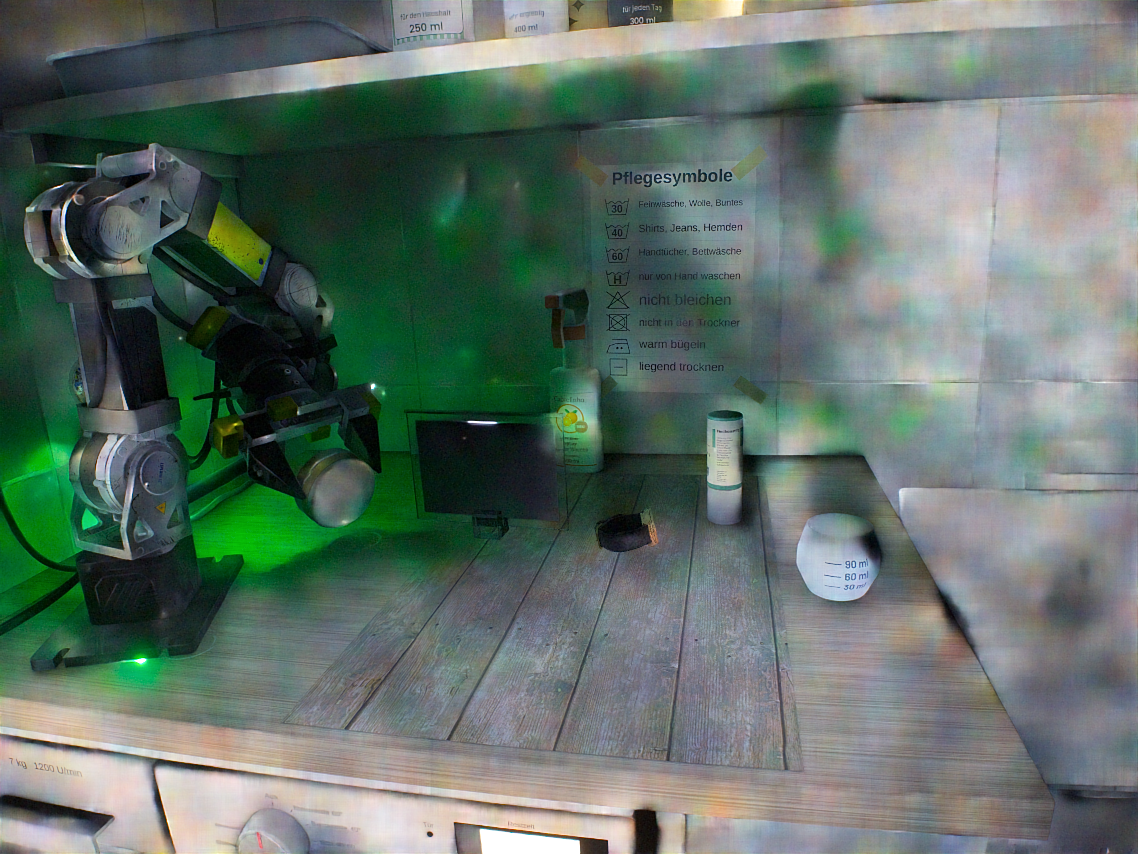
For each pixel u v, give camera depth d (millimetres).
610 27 578
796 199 933
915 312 939
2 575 714
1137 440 923
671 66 628
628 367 1030
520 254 1020
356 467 686
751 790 425
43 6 745
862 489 872
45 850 635
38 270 754
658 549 739
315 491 661
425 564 732
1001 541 822
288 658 577
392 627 615
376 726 489
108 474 592
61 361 784
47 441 768
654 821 630
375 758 474
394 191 1032
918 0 557
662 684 520
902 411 974
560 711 496
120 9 848
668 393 1030
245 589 698
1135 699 803
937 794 404
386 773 476
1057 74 704
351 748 476
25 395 741
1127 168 848
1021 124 859
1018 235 891
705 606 624
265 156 1056
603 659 555
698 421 1032
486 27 951
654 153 952
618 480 946
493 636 594
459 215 1023
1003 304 915
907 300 937
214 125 783
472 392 1087
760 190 938
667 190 959
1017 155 869
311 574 724
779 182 932
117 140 828
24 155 732
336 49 686
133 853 611
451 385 1091
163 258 694
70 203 547
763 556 710
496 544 771
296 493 659
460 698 516
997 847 453
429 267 1051
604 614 620
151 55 683
